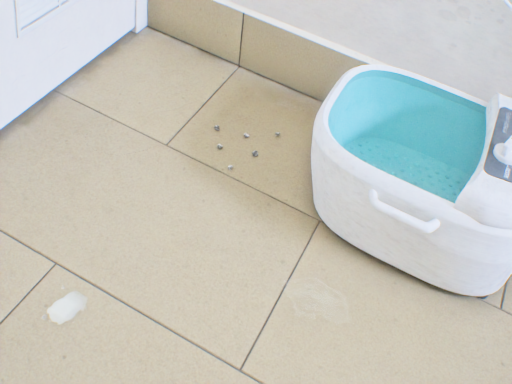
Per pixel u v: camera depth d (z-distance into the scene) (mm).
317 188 1058
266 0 1332
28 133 1156
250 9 1356
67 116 1206
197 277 973
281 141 1241
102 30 1331
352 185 991
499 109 1080
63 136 1163
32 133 1157
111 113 1230
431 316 981
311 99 1358
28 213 1018
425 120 1207
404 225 975
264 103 1324
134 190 1088
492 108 1100
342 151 992
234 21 1373
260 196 1121
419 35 1220
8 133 1148
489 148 995
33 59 1160
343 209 1023
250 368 873
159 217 1051
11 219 1004
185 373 854
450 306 1001
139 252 992
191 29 1428
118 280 948
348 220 1027
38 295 910
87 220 1025
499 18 1146
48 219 1015
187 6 1410
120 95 1276
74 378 827
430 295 1011
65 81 1284
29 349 847
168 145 1187
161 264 981
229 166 1158
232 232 1050
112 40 1375
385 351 923
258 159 1192
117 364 849
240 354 886
